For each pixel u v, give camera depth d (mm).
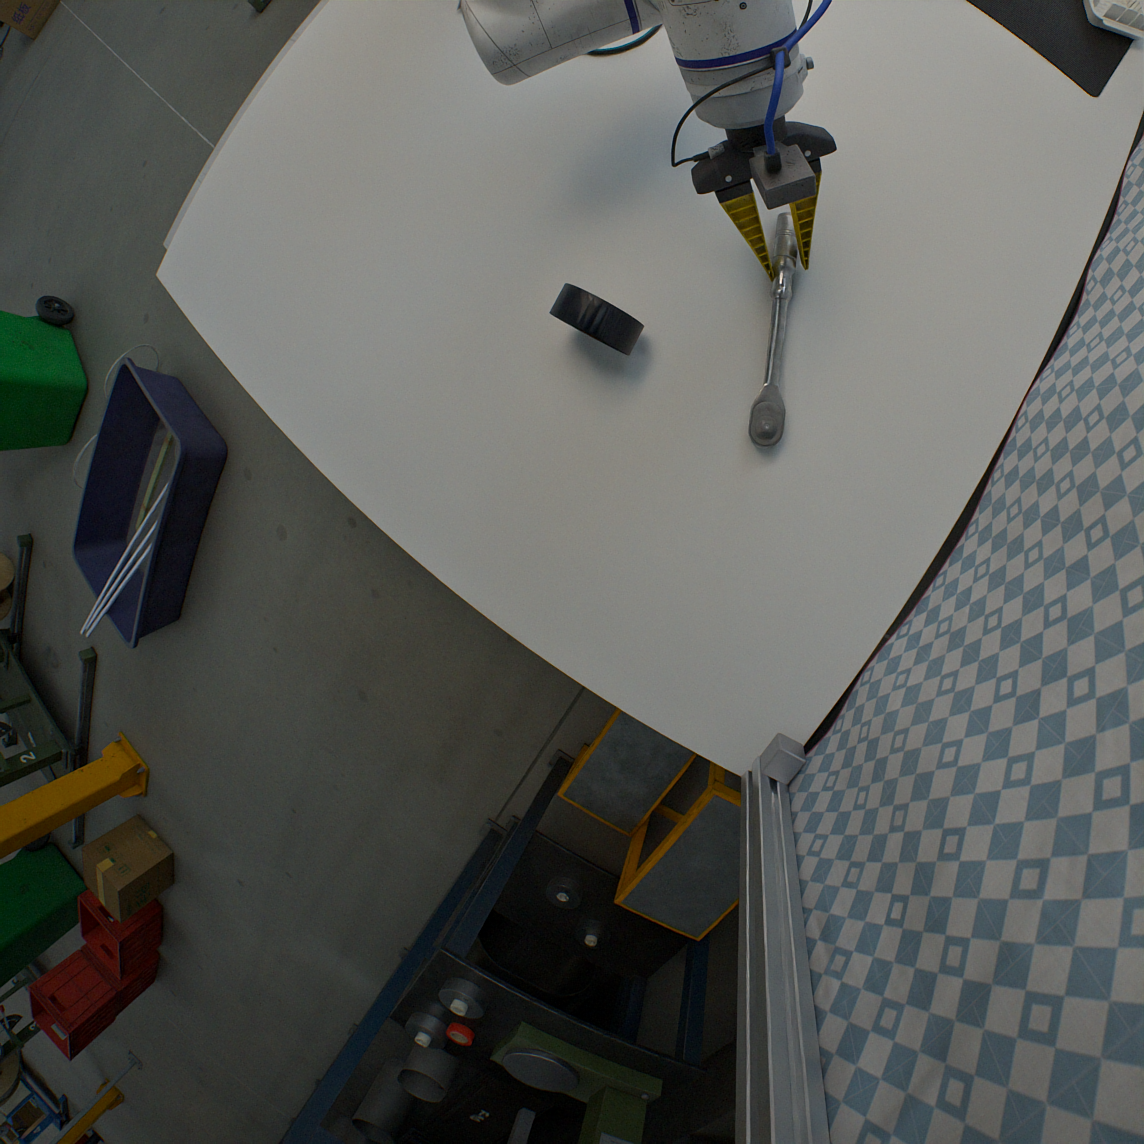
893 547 548
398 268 569
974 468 554
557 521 549
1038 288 569
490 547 546
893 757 379
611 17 369
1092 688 252
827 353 562
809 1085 156
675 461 554
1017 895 186
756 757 530
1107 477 352
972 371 562
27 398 1014
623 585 544
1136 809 171
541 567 545
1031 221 575
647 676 537
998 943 170
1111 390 399
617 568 546
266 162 583
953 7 598
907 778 342
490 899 697
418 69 591
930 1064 138
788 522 550
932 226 573
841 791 420
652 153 579
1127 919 131
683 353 562
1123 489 326
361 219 574
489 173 577
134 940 912
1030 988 136
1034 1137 77
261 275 569
